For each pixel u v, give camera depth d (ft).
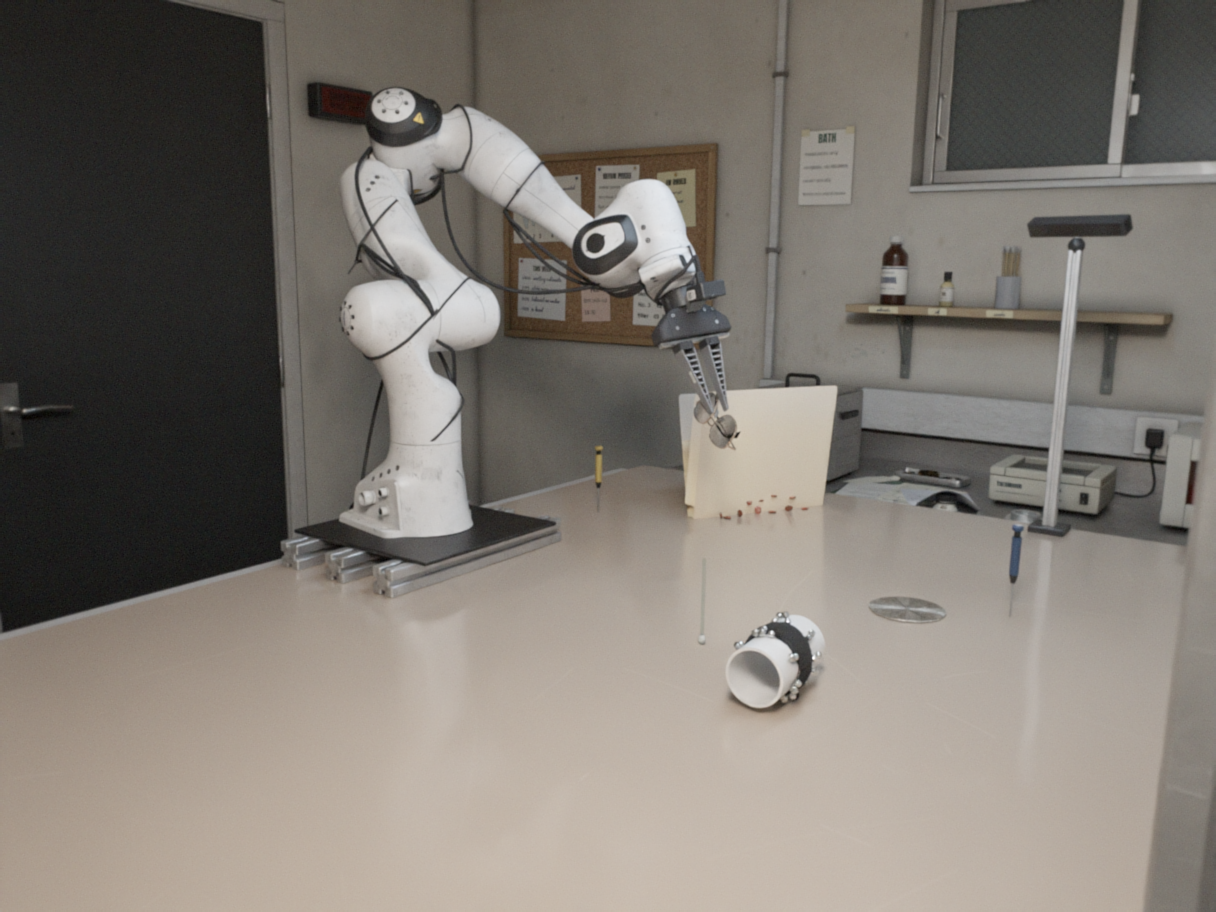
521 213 5.514
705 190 9.493
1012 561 4.427
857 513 6.335
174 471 8.766
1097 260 7.660
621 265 5.125
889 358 8.725
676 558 5.322
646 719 3.441
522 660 3.937
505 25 10.644
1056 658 4.021
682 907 2.438
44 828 2.743
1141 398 7.621
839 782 3.037
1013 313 7.666
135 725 3.352
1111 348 7.671
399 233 5.112
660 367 10.127
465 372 11.445
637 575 5.025
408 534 5.104
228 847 2.664
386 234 5.104
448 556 4.793
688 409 6.236
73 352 7.948
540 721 3.416
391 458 5.165
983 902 2.471
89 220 7.924
